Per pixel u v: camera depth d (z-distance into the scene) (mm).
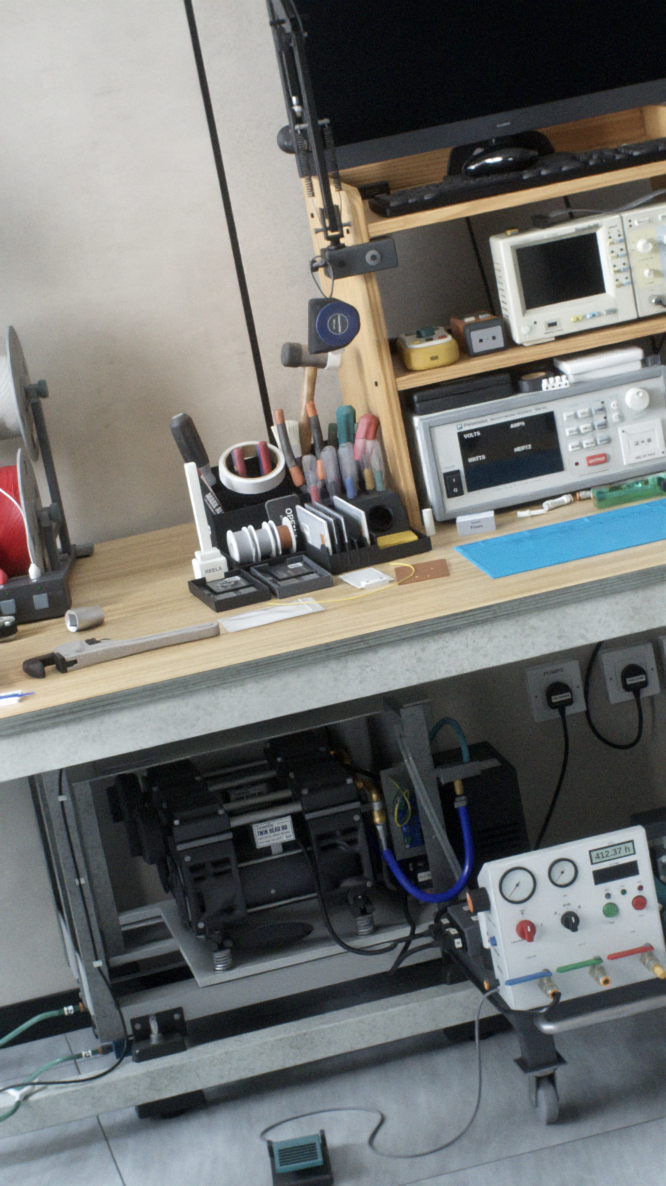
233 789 5158
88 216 5077
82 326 5108
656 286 4853
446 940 4730
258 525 4831
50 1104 4805
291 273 5154
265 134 5105
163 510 5187
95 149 5060
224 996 4914
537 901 4462
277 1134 4754
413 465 4902
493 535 4707
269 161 5114
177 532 5116
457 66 4948
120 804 5087
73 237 5079
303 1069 4974
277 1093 4902
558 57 4975
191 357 5150
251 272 5142
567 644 4378
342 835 4929
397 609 4400
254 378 5175
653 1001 4467
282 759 5106
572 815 5415
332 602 4503
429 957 4964
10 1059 5243
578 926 4480
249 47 5075
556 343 4834
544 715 5337
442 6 4926
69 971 5302
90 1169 4757
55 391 5119
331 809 4927
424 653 4343
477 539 4701
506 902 4453
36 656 4520
